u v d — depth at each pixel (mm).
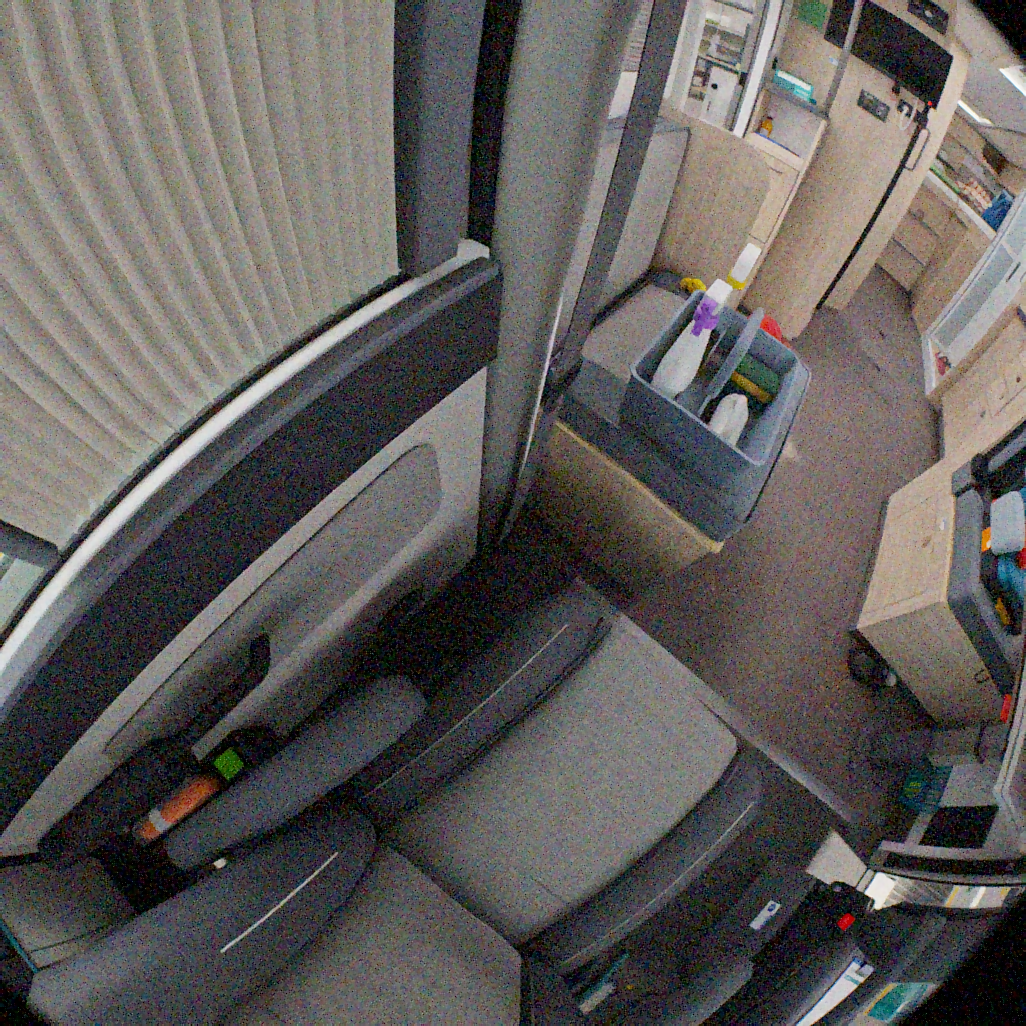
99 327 134
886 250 2003
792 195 987
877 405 1397
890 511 1076
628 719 478
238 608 339
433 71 141
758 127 945
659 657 962
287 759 284
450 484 560
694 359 542
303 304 234
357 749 294
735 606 1020
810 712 855
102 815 258
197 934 122
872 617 868
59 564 187
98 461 180
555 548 1106
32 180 61
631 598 1041
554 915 370
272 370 258
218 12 66
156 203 115
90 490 180
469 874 407
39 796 191
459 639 993
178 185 119
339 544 413
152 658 256
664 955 538
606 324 792
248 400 247
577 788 449
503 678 494
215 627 329
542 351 455
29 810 178
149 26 52
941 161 1334
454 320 302
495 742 494
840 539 1102
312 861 249
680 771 440
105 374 153
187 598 257
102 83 58
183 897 155
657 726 469
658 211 717
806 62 611
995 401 829
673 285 862
